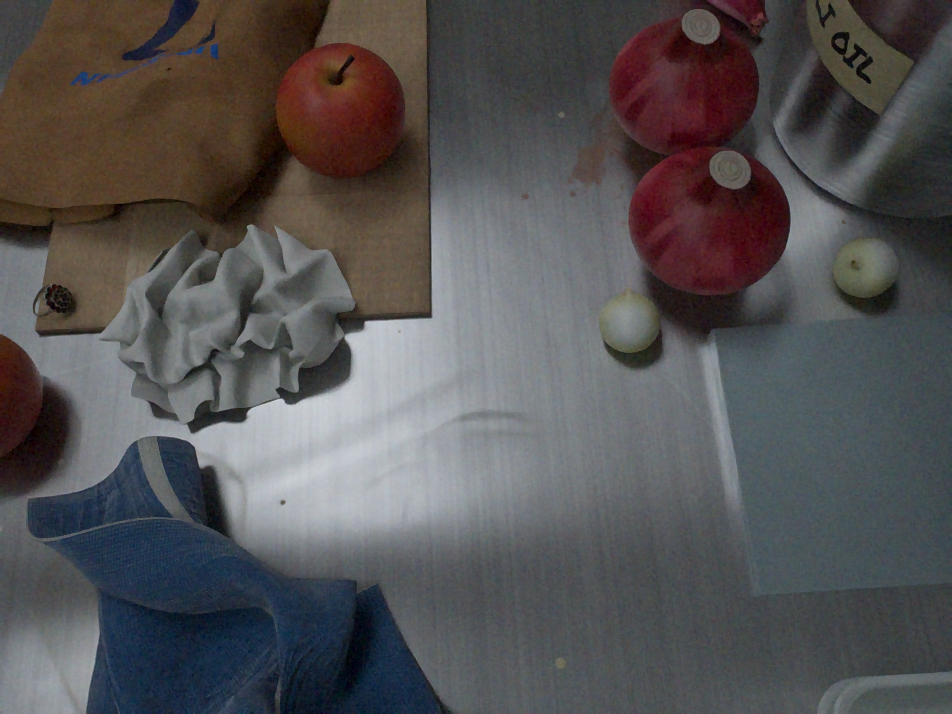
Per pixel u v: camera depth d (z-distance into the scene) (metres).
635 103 0.408
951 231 0.430
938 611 0.364
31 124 0.449
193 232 0.439
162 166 0.422
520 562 0.382
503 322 0.426
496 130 0.468
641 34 0.416
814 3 0.388
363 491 0.398
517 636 0.370
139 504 0.372
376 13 0.498
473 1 0.503
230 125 0.436
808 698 0.355
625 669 0.363
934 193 0.407
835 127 0.402
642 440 0.399
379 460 0.403
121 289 0.440
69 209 0.453
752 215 0.367
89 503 0.396
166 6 0.500
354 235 0.444
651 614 0.370
